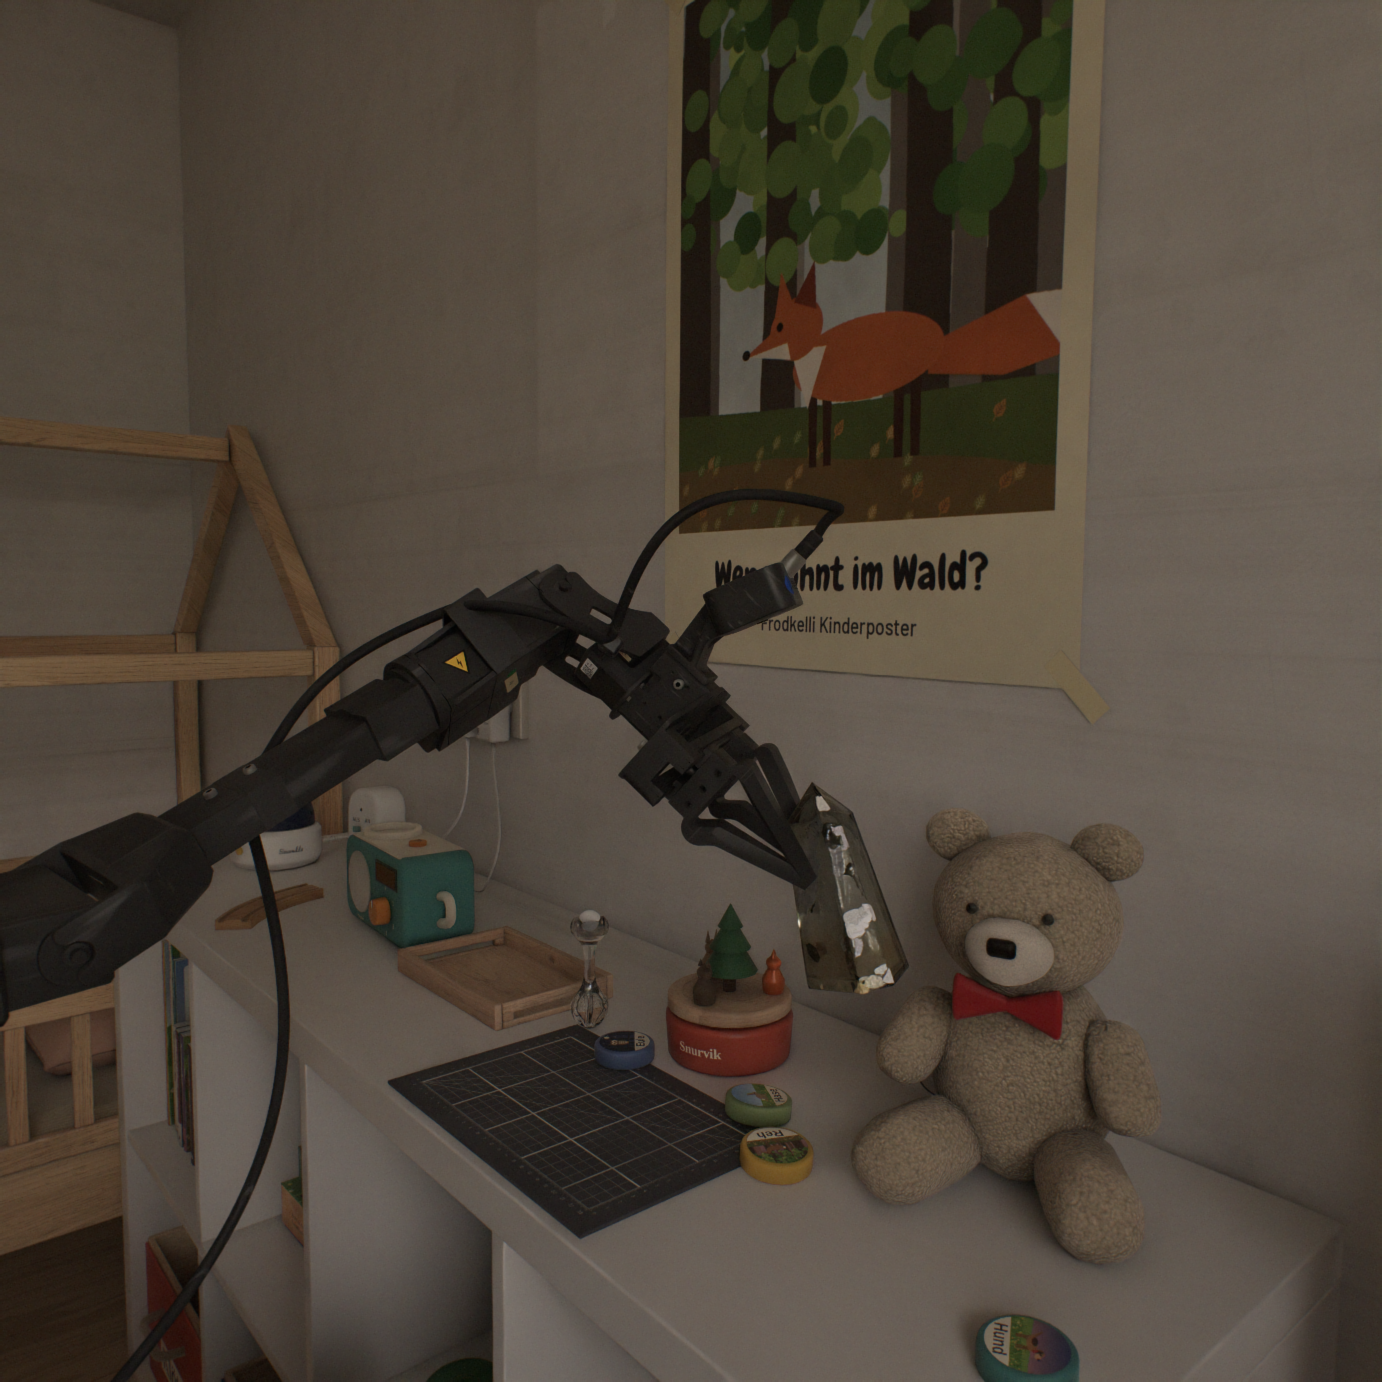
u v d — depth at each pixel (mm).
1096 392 793
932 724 922
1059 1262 633
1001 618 861
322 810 1852
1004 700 866
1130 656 783
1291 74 683
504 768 1477
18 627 2309
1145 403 766
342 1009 1010
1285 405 695
